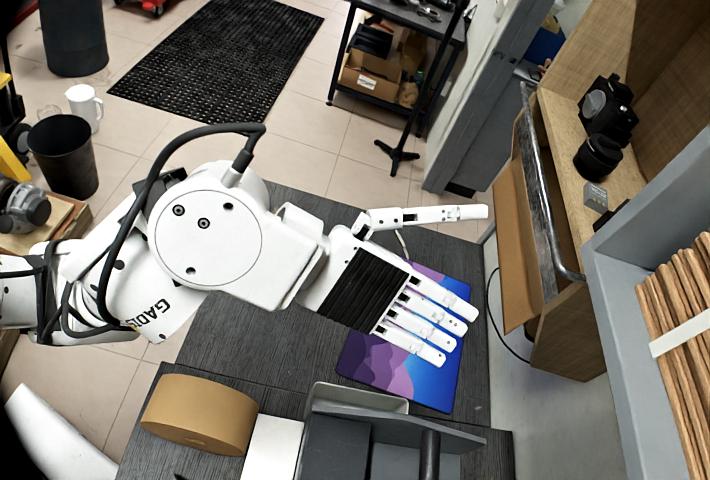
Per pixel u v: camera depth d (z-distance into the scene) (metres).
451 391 0.989
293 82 2.830
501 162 2.497
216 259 0.273
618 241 0.324
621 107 0.654
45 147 1.583
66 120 1.595
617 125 0.664
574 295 0.507
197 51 2.641
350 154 2.582
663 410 0.258
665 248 0.328
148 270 0.281
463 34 2.478
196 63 2.562
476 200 2.771
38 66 2.056
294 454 0.626
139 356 1.439
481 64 2.109
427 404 0.946
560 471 0.710
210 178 0.262
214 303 0.908
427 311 0.401
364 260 0.354
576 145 0.682
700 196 0.282
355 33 3.072
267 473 0.594
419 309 0.398
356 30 3.091
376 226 0.357
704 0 0.631
